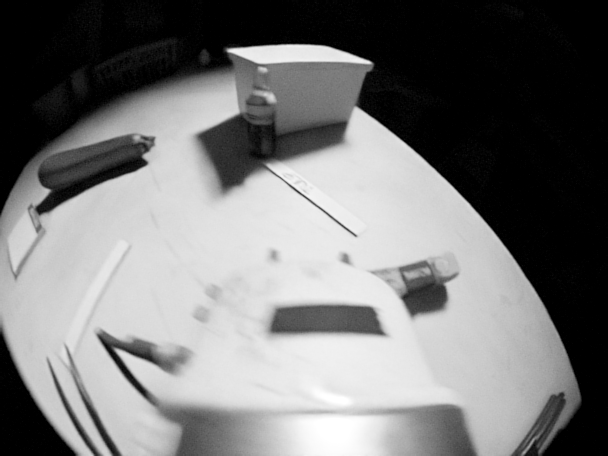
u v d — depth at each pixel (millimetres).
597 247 448
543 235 1008
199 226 180
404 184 248
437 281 150
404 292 143
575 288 569
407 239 199
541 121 1338
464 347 139
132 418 80
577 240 791
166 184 205
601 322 793
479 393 113
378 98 1820
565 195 643
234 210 195
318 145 272
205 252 166
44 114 203
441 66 2413
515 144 1058
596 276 441
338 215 202
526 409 93
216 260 164
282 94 227
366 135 306
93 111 332
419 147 1516
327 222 199
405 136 1386
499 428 89
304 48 262
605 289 727
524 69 1495
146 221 175
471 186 1600
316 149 266
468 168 1096
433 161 1716
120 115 306
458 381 122
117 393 88
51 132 248
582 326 818
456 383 121
